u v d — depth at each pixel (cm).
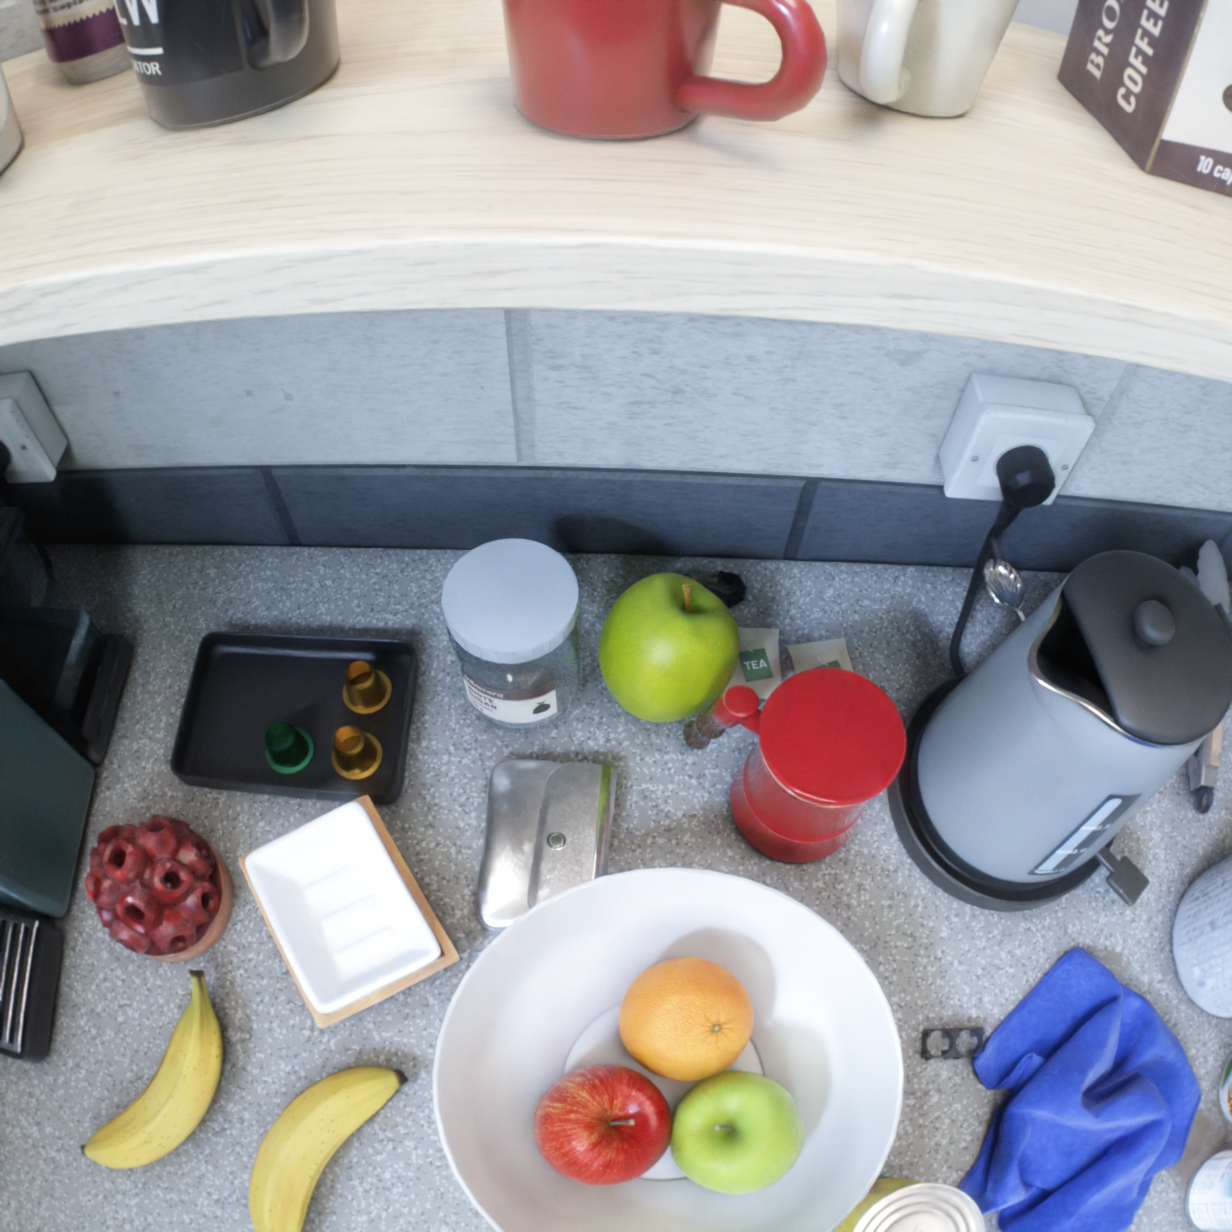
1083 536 66.6
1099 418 55.6
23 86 27.9
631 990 46.3
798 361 52.9
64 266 18.7
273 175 20.6
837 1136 43.5
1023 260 19.3
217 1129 44.2
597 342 52.2
